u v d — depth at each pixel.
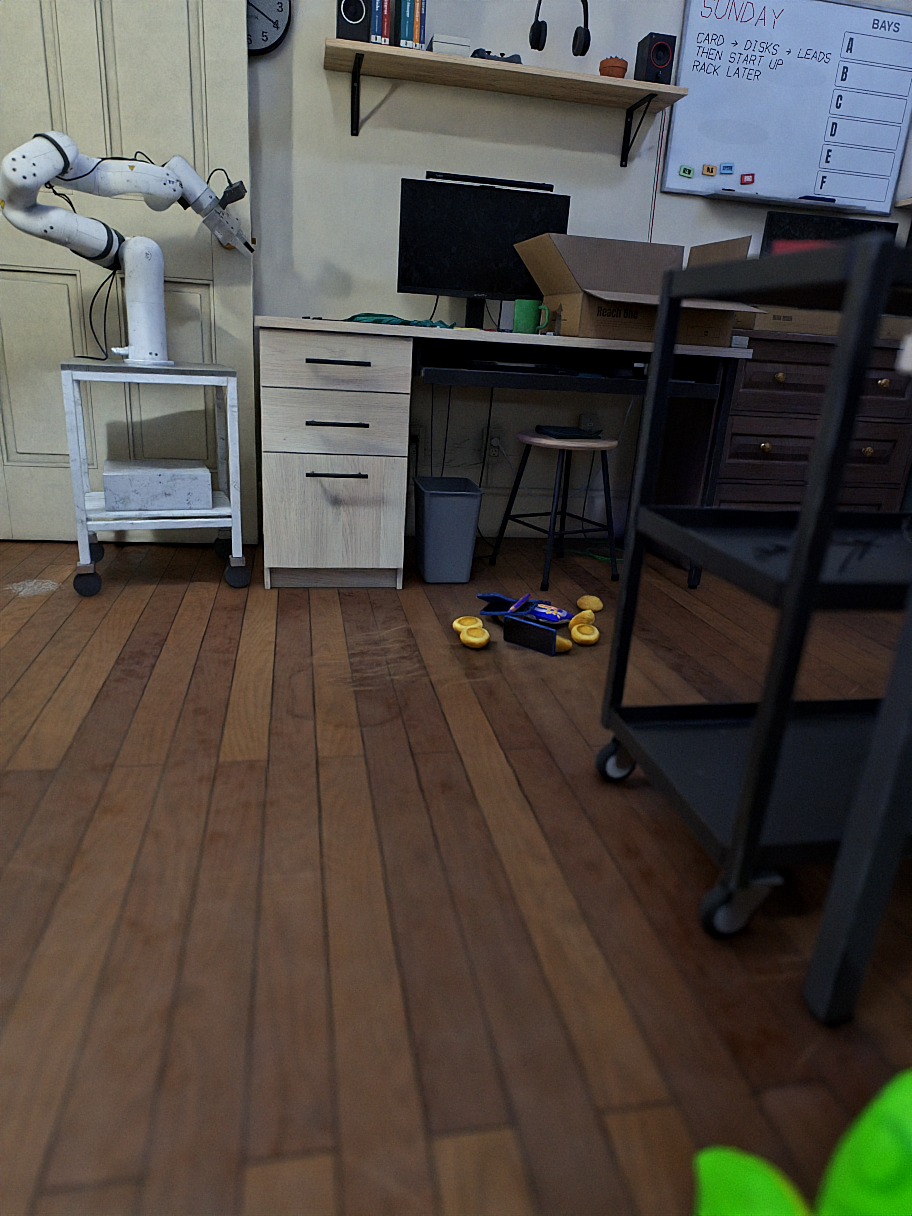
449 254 2.422
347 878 1.061
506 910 1.021
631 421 2.948
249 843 1.120
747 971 0.945
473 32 2.421
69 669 1.633
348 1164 0.696
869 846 0.791
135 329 2.018
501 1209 0.668
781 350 2.480
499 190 2.385
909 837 0.999
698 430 2.601
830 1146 0.740
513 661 1.823
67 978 0.872
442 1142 0.720
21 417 2.389
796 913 1.050
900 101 2.726
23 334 2.313
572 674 1.772
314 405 2.050
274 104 2.386
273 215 2.487
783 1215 0.554
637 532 1.204
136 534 2.556
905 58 2.681
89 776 1.258
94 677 1.605
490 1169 0.700
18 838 1.099
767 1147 0.735
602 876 1.099
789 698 0.853
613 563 2.494
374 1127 0.730
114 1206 0.651
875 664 1.949
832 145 2.733
